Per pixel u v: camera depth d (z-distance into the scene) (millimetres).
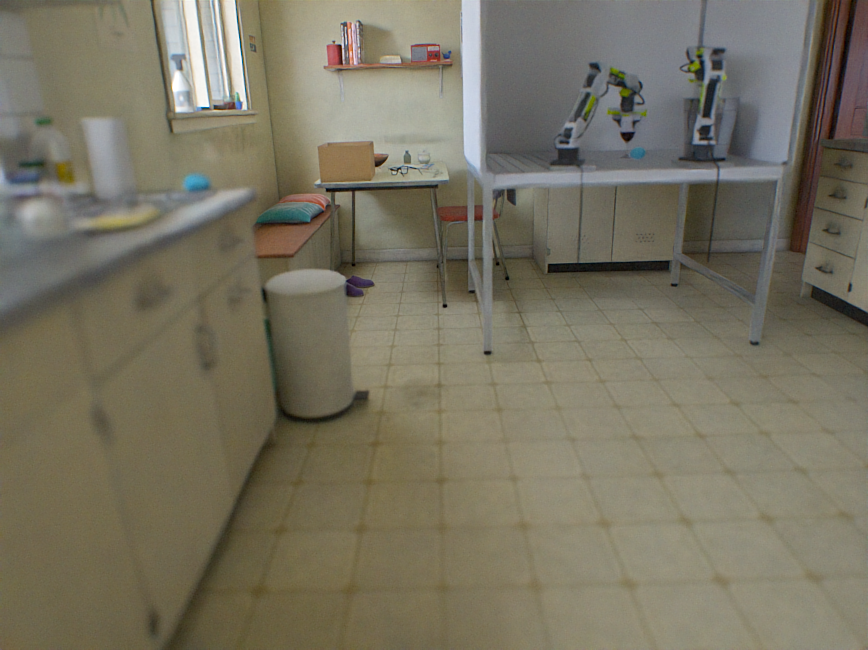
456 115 4303
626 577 1500
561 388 2507
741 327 3097
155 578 1187
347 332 2320
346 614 1419
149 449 1182
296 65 4198
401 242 4617
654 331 3083
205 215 1450
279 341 2228
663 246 4051
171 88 2654
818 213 3309
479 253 4626
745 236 4579
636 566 1535
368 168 3302
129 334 1119
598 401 2388
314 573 1549
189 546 1353
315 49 4162
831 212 3198
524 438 2144
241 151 3657
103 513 1012
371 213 4544
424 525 1716
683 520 1696
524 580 1504
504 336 3084
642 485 1858
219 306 1586
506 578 1513
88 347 985
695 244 4588
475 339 3058
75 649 918
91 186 2044
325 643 1342
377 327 3269
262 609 1440
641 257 4078
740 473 1897
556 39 3354
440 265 3482
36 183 1448
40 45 1781
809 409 2266
